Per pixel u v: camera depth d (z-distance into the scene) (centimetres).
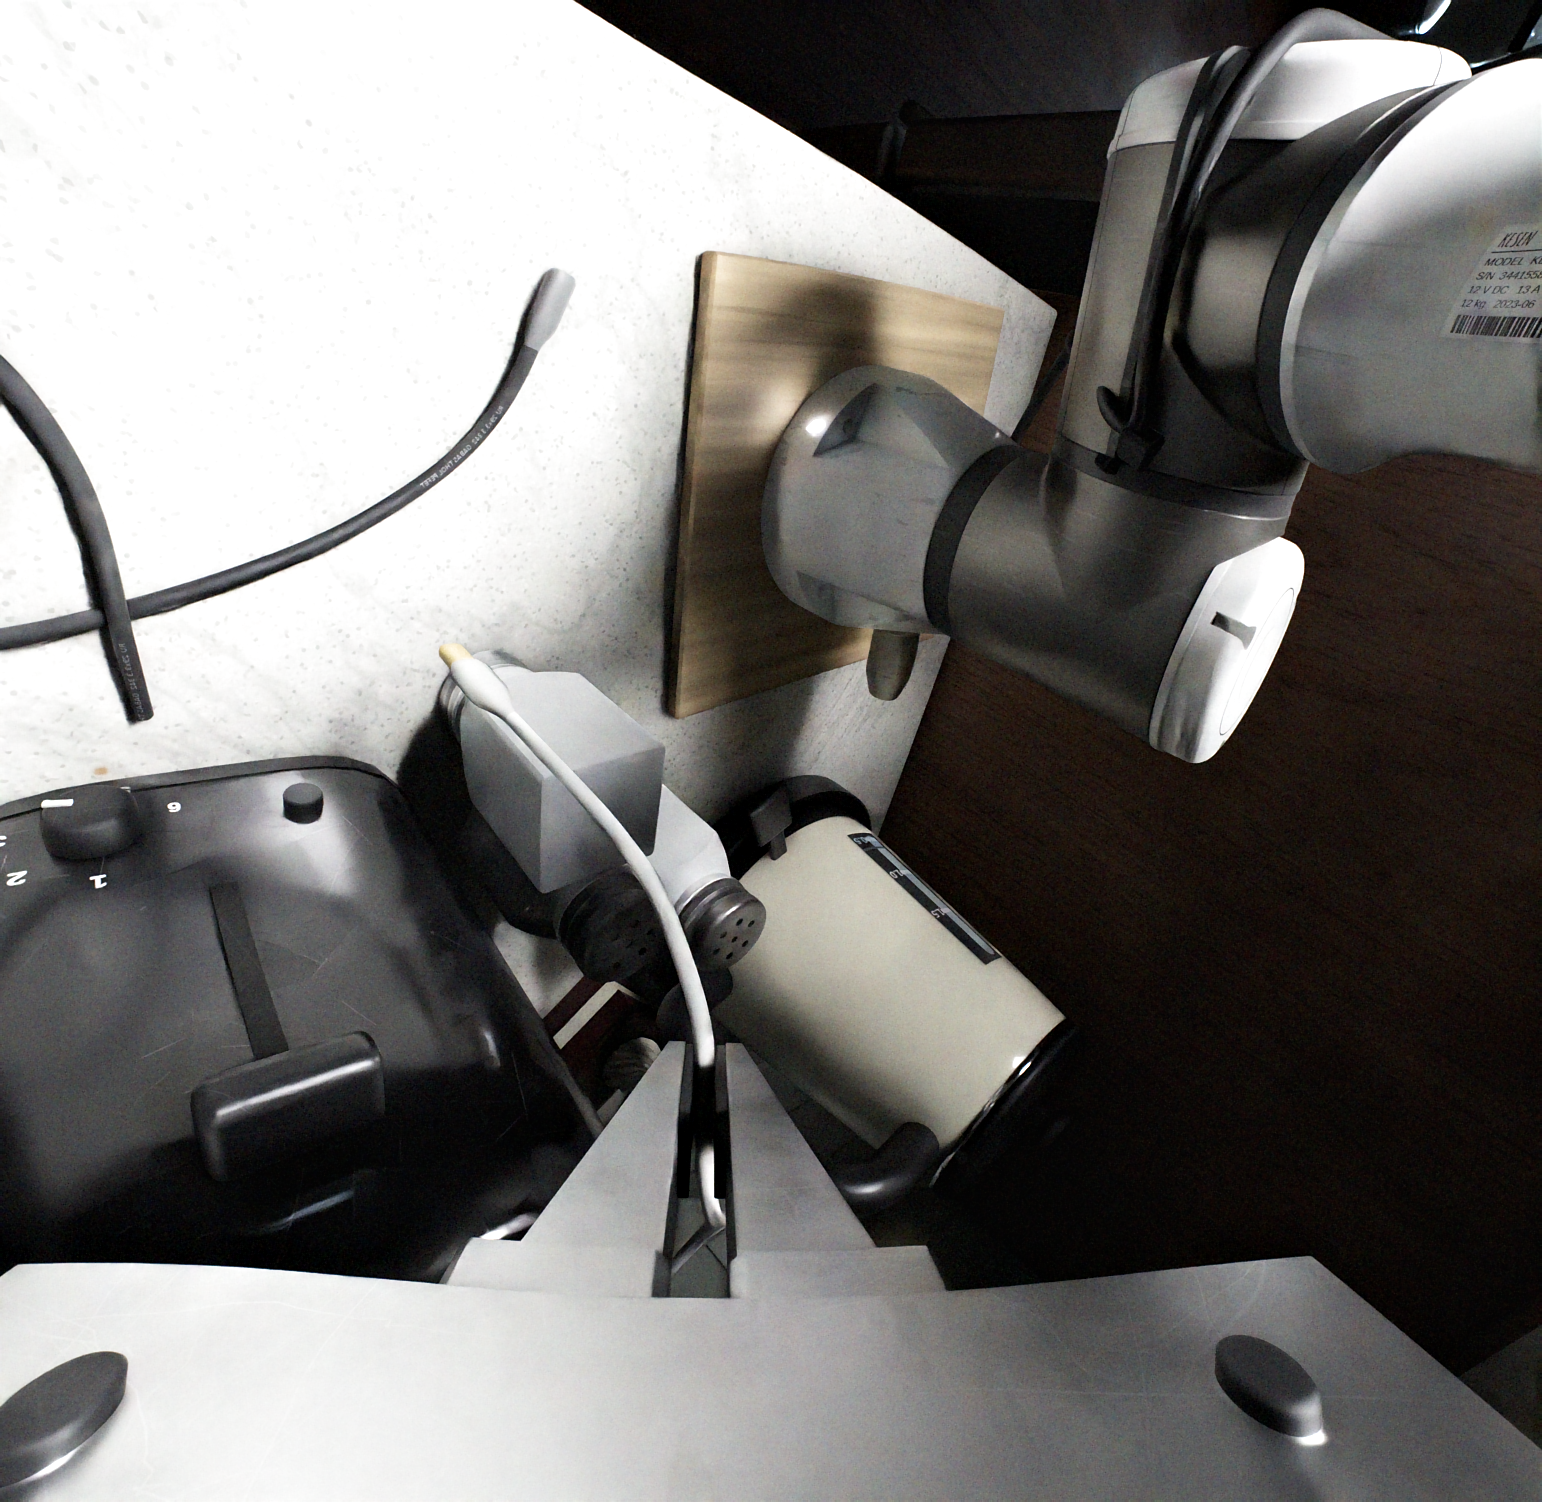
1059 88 154.0
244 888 18.2
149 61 14.6
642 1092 11.9
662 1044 36.1
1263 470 20.5
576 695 25.7
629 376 27.0
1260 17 194.9
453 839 31.6
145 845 18.3
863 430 31.7
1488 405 13.5
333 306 19.2
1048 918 49.1
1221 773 39.9
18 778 18.9
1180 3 167.8
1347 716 34.7
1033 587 26.4
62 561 17.5
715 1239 49.2
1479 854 30.9
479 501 25.5
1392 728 33.2
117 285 15.8
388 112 17.7
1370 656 33.6
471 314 22.1
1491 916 30.7
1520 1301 31.4
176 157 15.5
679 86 22.3
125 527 18.2
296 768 23.6
